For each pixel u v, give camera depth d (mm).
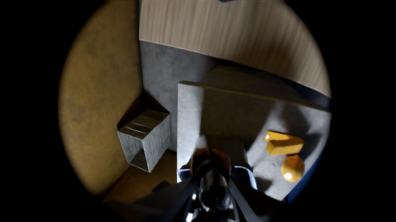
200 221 154
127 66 1195
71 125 758
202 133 431
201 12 282
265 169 413
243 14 257
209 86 361
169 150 1842
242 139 391
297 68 266
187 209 74
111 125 1142
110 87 1054
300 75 270
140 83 1444
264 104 324
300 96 456
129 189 1249
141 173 1453
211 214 168
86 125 885
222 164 94
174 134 1682
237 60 305
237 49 294
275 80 691
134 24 1136
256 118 347
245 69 965
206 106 381
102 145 1068
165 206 51
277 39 257
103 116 1036
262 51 278
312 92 956
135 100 1420
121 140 1229
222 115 377
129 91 1298
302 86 969
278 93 460
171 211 52
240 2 248
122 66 1134
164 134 1496
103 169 1104
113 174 1248
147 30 341
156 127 1283
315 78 259
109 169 1184
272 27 250
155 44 1230
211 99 366
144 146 1125
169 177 1449
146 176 1425
